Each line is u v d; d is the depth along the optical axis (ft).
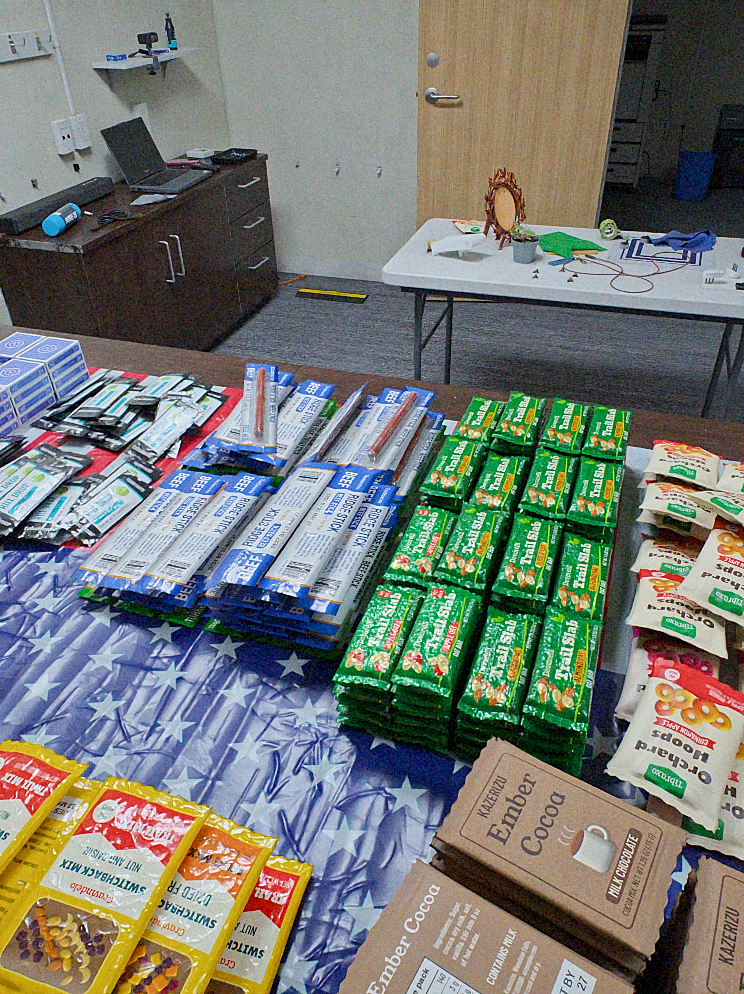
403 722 2.376
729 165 18.482
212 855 1.923
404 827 2.178
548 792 1.840
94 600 2.985
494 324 12.495
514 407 3.510
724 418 7.763
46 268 8.833
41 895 1.803
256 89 13.025
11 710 2.557
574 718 2.114
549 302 7.470
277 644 2.752
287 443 3.575
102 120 10.487
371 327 12.525
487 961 1.539
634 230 16.390
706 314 6.925
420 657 2.275
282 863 2.069
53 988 1.641
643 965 1.588
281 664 2.689
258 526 2.867
